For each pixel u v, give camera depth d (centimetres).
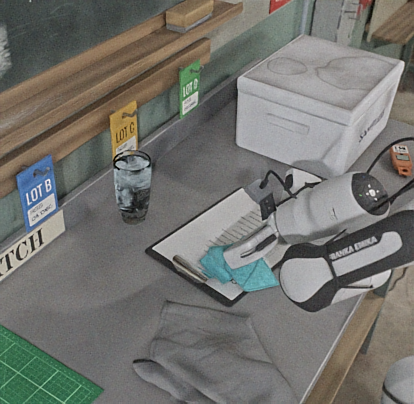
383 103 154.6
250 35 179.3
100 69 114.6
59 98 104.9
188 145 157.2
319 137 142.0
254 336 104.1
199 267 119.6
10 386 97.1
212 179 145.5
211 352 102.3
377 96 146.2
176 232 128.6
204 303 113.4
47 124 99.5
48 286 115.4
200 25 131.5
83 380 98.5
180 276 118.6
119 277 118.0
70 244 125.1
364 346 215.0
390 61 157.4
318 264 82.7
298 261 85.1
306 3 200.8
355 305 114.4
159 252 123.4
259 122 149.6
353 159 150.8
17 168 109.1
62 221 125.6
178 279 118.2
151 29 128.9
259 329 108.9
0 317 108.8
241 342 103.9
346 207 86.9
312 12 217.2
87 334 106.5
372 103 145.2
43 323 108.1
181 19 128.4
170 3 132.9
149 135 146.8
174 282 117.5
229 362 100.0
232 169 149.2
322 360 103.9
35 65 104.1
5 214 114.4
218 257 116.2
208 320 109.2
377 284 90.8
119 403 95.7
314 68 152.1
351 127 137.1
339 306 114.0
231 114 171.1
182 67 146.9
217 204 137.1
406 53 371.7
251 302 114.0
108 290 115.1
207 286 116.4
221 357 101.1
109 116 122.9
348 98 139.9
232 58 174.4
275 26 192.9
